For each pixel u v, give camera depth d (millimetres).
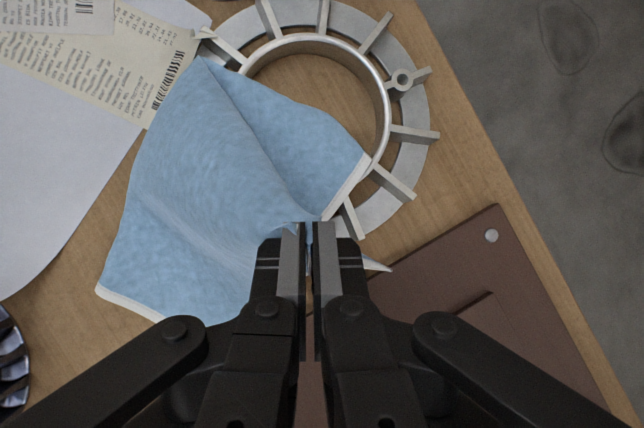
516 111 1130
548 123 1141
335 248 115
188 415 89
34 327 241
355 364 80
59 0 242
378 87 244
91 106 245
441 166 270
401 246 266
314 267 108
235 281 224
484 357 81
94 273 245
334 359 81
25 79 241
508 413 72
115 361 80
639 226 1169
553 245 1140
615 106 1164
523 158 1132
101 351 245
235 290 232
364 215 260
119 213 247
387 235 265
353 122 264
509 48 1129
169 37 247
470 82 1116
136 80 247
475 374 77
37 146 242
